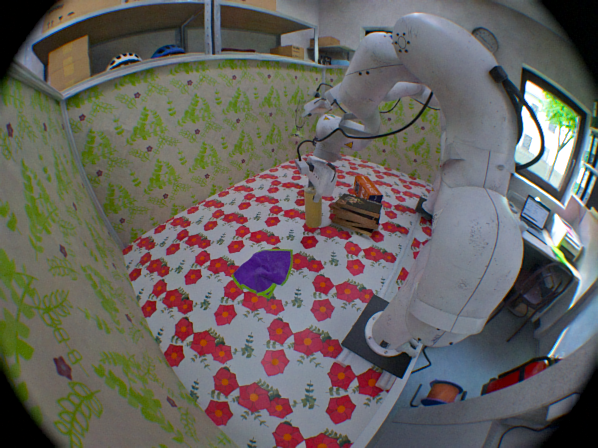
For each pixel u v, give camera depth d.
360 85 0.255
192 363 0.366
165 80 0.531
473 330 0.122
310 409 0.300
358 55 0.212
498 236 0.090
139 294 0.504
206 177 0.926
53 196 0.178
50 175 0.173
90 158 0.427
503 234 0.088
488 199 0.109
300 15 1.216
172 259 0.641
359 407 0.294
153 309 0.471
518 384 0.154
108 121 0.430
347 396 0.319
